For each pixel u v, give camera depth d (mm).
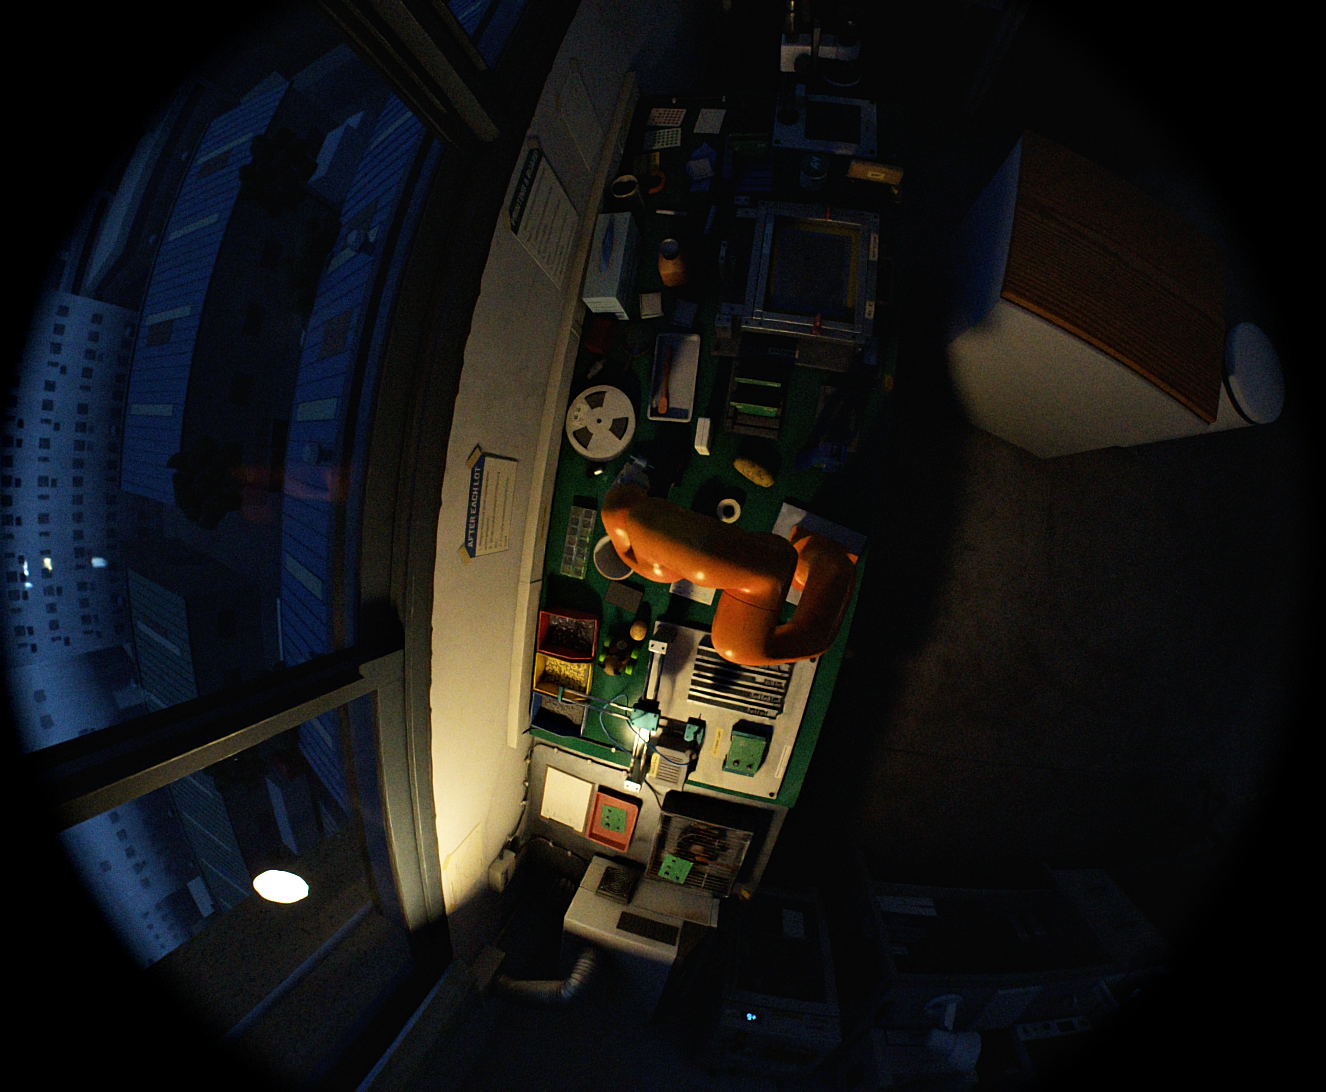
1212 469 1043
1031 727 1369
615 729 987
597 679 987
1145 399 649
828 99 711
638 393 908
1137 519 1191
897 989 859
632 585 946
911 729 1507
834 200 761
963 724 1450
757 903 1581
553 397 851
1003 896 1234
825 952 1211
